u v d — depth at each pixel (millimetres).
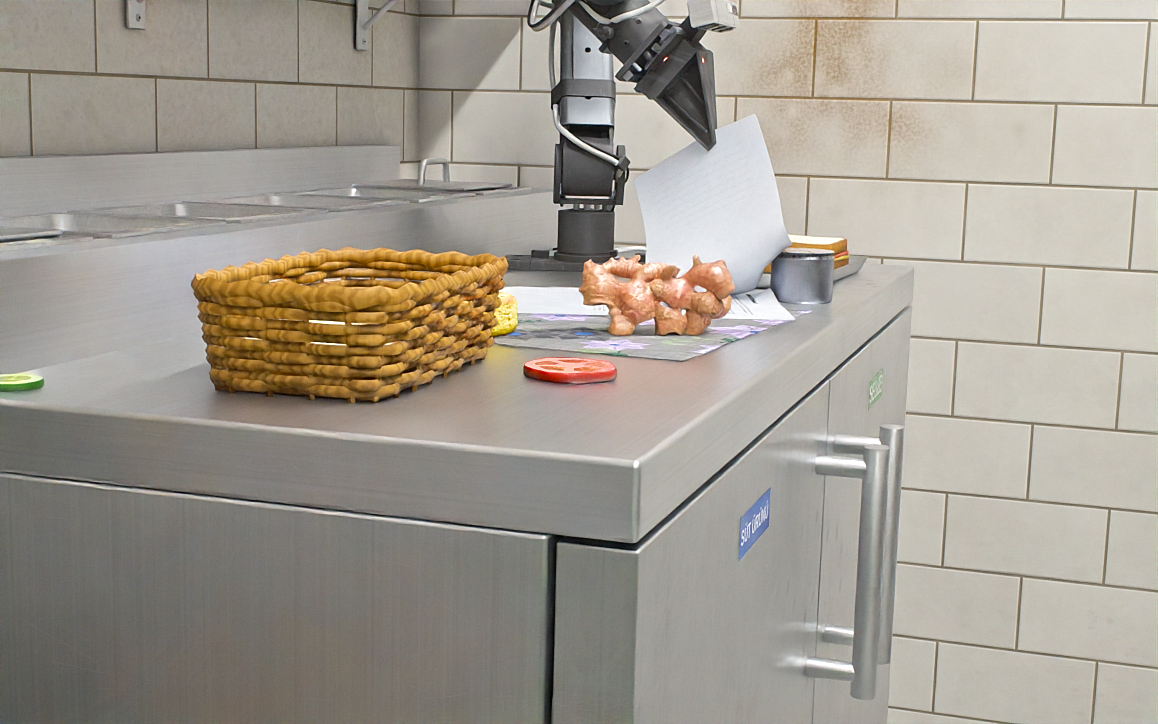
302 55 1899
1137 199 1943
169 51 1633
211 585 923
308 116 1924
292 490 896
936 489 2073
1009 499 2044
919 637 2108
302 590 904
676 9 2090
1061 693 2059
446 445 863
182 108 1664
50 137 1462
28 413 946
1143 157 1934
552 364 1087
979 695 2094
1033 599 2053
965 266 2020
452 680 881
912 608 2106
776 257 1535
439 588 876
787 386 1206
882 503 1342
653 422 933
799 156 2067
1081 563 2027
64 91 1476
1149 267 1950
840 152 2049
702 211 1568
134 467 928
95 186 1509
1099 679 2041
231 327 972
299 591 904
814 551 1386
